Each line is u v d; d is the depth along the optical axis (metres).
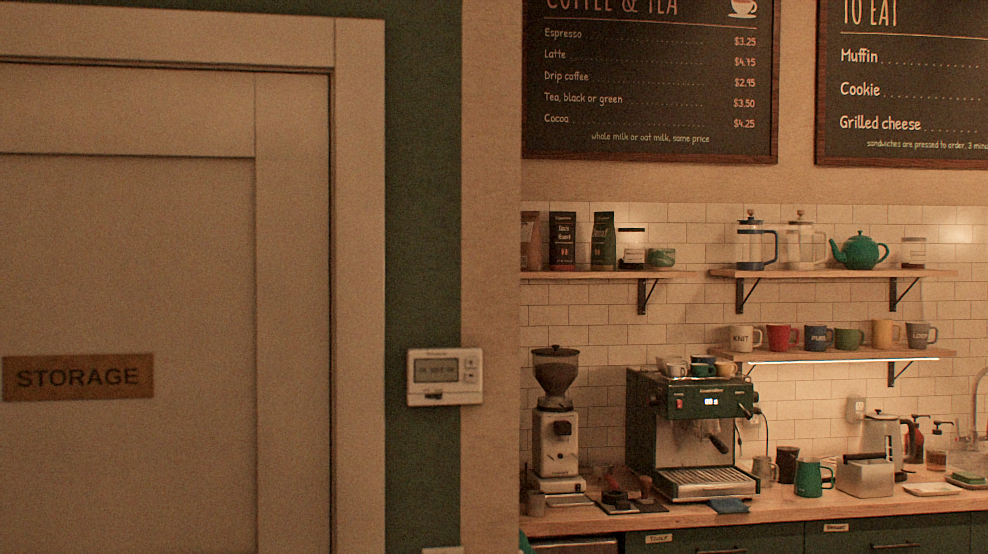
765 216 3.616
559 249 3.327
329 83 1.560
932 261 3.763
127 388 1.487
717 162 3.547
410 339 1.561
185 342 1.504
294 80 1.508
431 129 1.552
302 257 1.523
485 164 1.572
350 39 1.506
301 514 1.540
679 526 2.911
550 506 2.981
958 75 3.735
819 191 3.655
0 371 1.453
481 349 1.563
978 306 3.813
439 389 1.549
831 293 3.684
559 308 3.473
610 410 3.529
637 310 3.532
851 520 3.048
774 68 3.574
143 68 1.465
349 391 1.530
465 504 1.591
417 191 1.552
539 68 3.406
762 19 3.565
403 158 1.545
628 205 3.507
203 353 1.510
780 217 3.628
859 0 3.639
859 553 3.058
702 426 3.072
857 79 3.651
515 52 1.574
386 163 1.540
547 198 3.446
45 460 1.471
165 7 1.464
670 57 3.500
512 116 1.577
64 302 1.466
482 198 1.574
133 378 1.488
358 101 1.513
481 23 1.561
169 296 1.496
